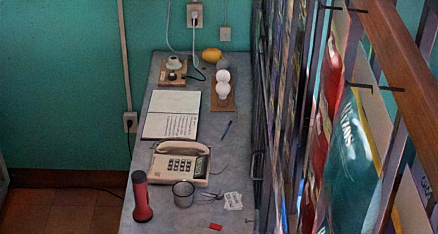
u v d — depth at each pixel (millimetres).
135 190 1672
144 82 2706
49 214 2982
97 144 2953
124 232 1712
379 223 570
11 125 2873
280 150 1355
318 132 594
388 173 525
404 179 332
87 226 2922
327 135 570
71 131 2899
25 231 2880
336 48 528
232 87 2349
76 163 3040
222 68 2308
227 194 1851
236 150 2033
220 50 2590
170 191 1859
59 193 3111
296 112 1136
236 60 2530
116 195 3103
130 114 2795
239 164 1973
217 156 2005
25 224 2918
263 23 1879
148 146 2041
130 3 2438
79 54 2604
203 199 1833
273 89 1101
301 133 1051
